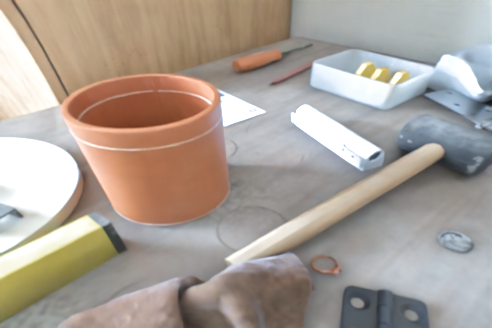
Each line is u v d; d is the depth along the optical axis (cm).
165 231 31.8
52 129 47.5
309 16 81.1
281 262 25.2
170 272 28.1
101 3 53.9
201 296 21.3
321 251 29.7
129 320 21.0
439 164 39.9
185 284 23.2
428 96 50.8
